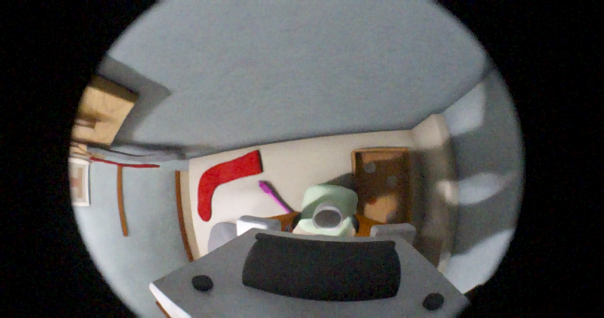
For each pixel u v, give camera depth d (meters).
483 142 0.079
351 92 0.144
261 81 0.118
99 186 0.427
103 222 0.382
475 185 0.100
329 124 0.242
